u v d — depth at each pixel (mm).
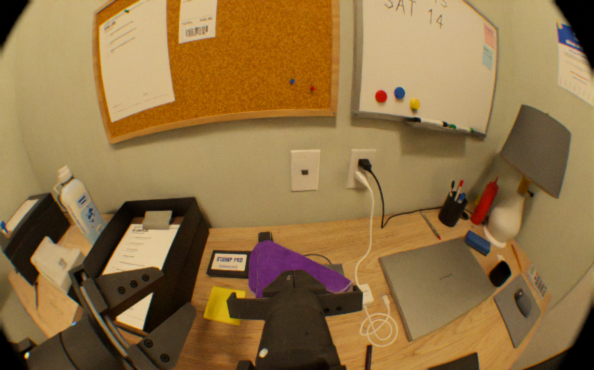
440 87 334
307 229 510
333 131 407
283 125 390
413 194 543
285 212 528
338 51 292
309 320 115
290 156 433
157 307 202
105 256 286
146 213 415
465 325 209
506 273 240
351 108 369
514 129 248
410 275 340
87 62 198
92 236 302
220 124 373
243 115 352
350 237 479
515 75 254
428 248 395
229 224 537
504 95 328
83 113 271
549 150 126
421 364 179
